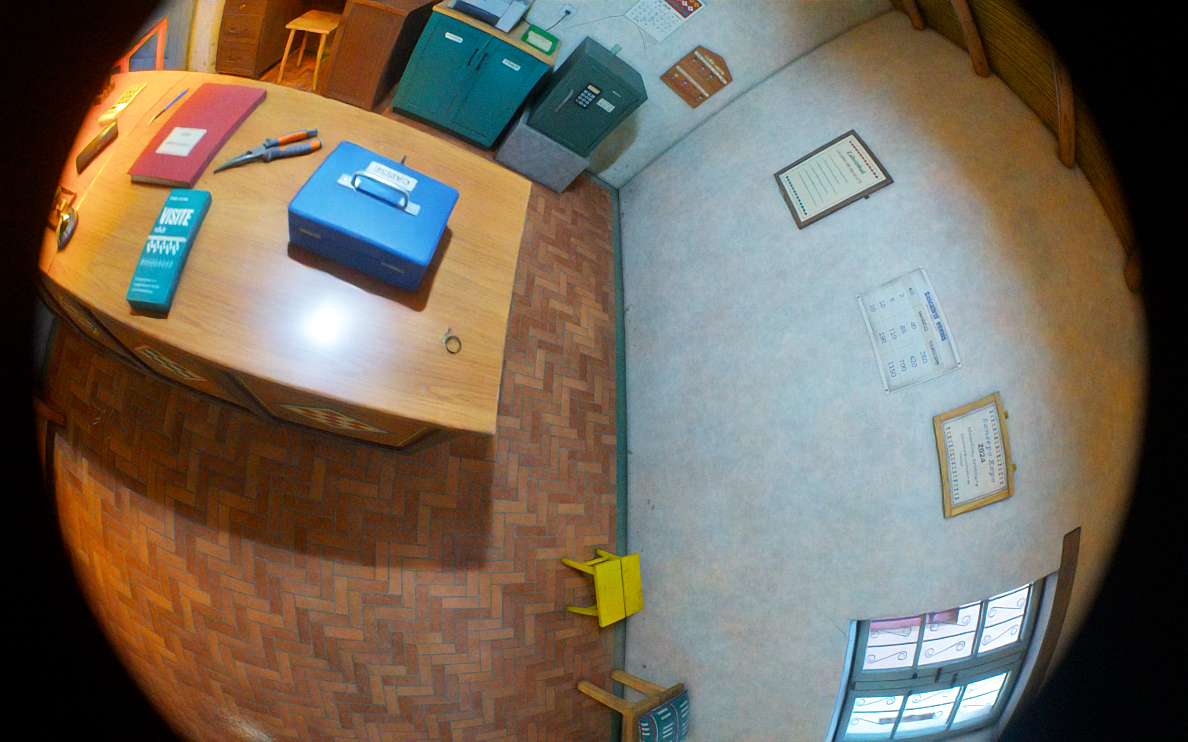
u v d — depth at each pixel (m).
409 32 1.130
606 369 2.066
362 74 1.174
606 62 1.477
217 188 0.300
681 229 2.076
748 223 1.659
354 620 0.842
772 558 1.126
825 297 1.244
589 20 1.449
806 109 1.413
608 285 2.319
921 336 0.871
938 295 0.827
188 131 0.216
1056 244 0.325
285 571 0.750
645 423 1.916
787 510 1.153
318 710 0.527
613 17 1.424
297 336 0.385
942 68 0.630
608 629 1.492
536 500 1.523
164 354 0.343
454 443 1.372
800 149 1.437
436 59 1.286
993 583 0.370
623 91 1.584
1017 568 0.305
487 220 0.672
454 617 1.093
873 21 0.921
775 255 1.490
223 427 0.755
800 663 0.825
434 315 0.543
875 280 1.062
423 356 0.511
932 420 0.784
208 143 0.259
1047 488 0.305
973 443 0.623
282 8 0.604
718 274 1.758
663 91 1.927
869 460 0.949
